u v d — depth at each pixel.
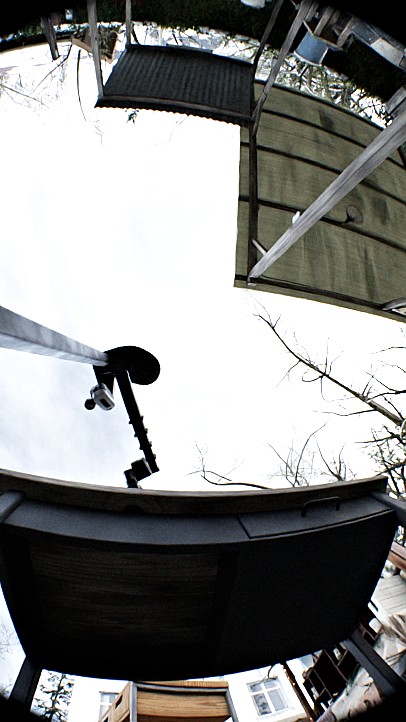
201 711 0.497
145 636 0.417
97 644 0.384
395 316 2.214
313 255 2.116
